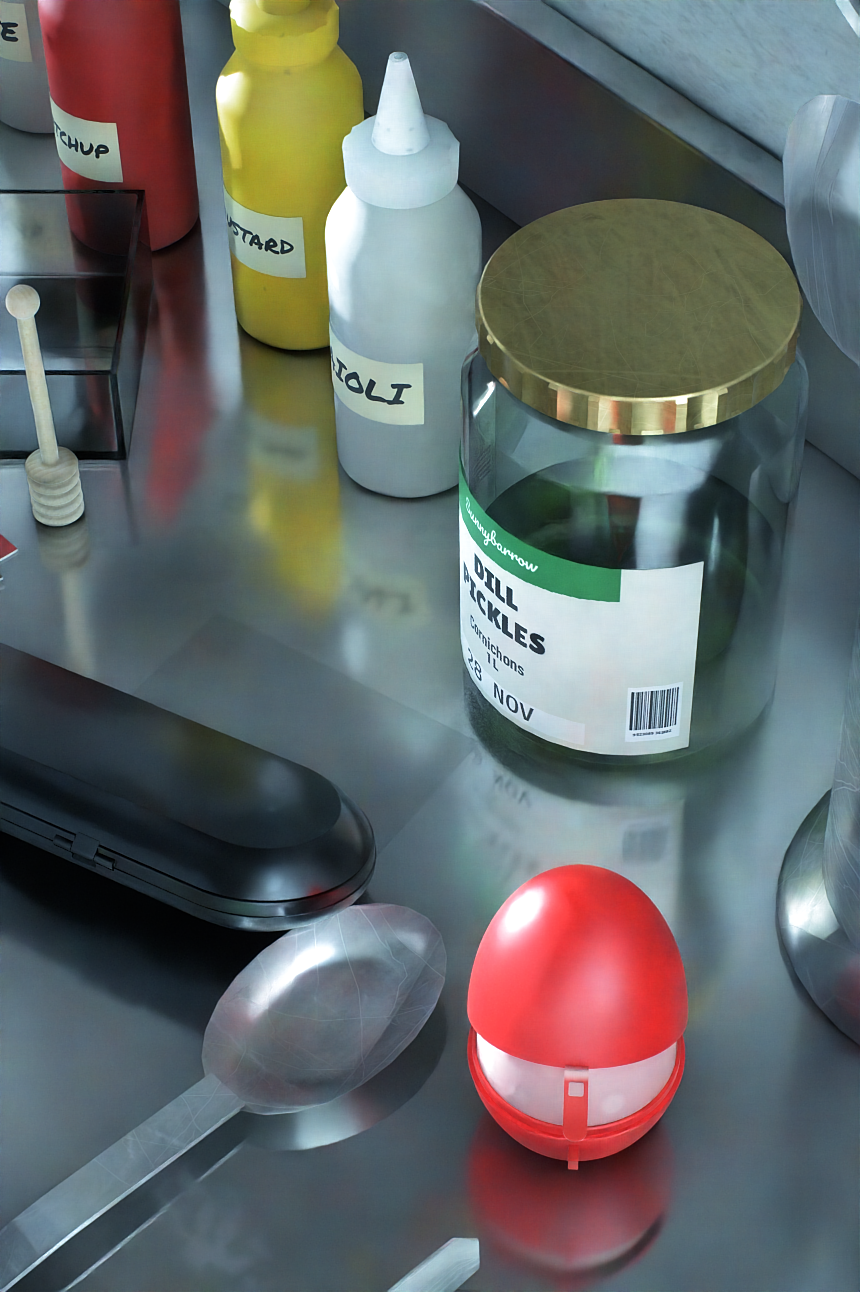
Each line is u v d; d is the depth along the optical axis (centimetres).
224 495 102.7
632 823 90.7
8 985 86.3
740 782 91.9
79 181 111.2
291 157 101.5
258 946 87.3
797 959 85.6
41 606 98.6
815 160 57.4
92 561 100.2
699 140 101.7
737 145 101.4
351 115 101.8
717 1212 79.9
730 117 102.6
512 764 92.7
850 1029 83.8
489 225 114.6
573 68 105.5
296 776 87.2
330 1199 80.4
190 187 113.0
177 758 87.3
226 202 105.4
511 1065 77.7
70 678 91.0
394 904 88.4
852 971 83.8
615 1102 77.5
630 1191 80.5
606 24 106.4
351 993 85.2
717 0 99.9
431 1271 76.0
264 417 105.9
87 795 85.6
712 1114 82.4
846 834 82.0
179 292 111.6
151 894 84.5
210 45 124.7
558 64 106.2
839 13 94.6
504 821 90.9
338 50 101.5
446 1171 81.1
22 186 117.1
